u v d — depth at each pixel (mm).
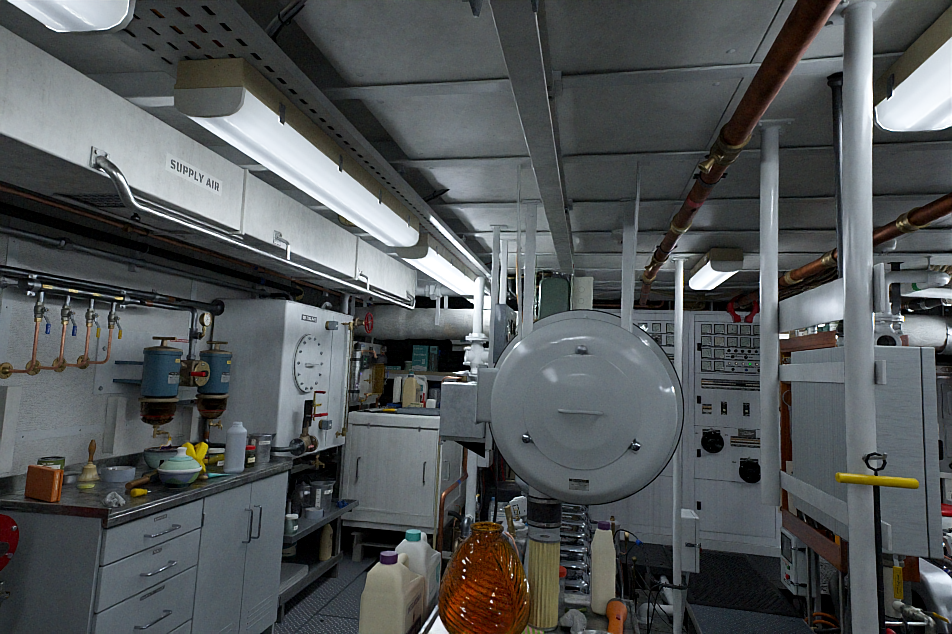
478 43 1243
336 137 1617
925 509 1062
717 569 4391
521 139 1740
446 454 4231
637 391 1907
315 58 1471
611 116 1564
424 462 4076
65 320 2304
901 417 1081
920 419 1076
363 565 4144
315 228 2606
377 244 3559
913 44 1170
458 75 1380
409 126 1682
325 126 1546
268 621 2949
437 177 2117
